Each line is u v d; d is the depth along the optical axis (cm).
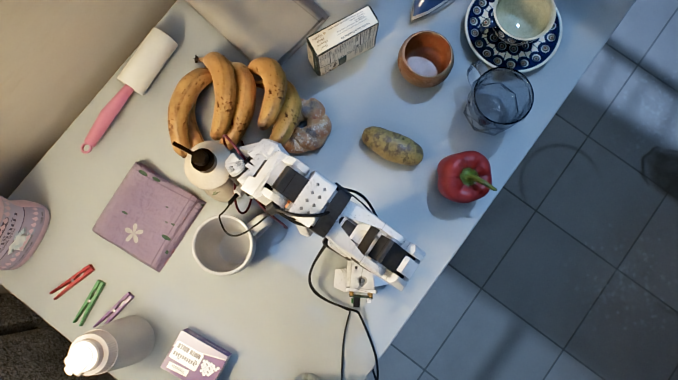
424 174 83.4
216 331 79.6
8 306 101.4
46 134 85.2
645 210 163.2
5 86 71.2
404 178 83.3
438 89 85.5
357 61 86.2
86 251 81.4
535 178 164.6
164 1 89.5
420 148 81.4
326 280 80.8
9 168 82.7
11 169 83.3
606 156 165.8
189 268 81.0
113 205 80.4
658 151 166.1
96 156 83.6
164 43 82.3
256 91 85.3
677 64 170.4
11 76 71.0
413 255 58.1
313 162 83.6
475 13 86.1
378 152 81.5
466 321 158.0
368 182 83.2
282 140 76.0
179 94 77.9
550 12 80.6
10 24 65.5
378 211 82.5
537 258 160.9
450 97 85.3
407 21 87.2
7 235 72.9
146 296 80.4
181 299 80.3
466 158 76.7
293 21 86.1
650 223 162.6
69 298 80.3
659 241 161.8
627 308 158.7
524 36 84.8
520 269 160.4
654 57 170.7
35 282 80.6
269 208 54.2
